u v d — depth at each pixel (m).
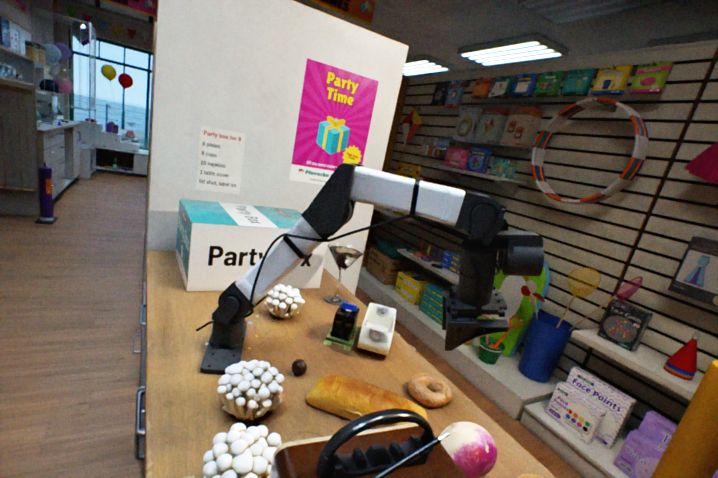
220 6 1.099
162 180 1.183
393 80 1.429
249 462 0.423
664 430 1.704
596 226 2.301
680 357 1.739
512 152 2.848
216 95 1.172
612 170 2.234
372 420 0.356
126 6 4.775
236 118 1.221
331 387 0.643
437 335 2.778
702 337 1.850
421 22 4.420
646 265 2.066
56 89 5.814
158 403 0.586
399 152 4.116
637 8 2.991
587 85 2.258
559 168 2.521
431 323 2.935
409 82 4.006
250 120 1.243
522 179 2.764
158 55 1.071
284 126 1.300
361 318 1.029
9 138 3.677
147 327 0.785
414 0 3.858
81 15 6.758
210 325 0.840
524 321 2.554
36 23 5.648
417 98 3.877
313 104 1.319
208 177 1.242
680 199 1.946
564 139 2.498
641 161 2.004
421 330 2.937
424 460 0.395
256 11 1.145
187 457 0.504
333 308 1.057
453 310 0.629
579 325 2.368
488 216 0.558
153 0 4.877
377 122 1.458
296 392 0.676
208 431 0.553
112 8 6.735
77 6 6.695
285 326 0.903
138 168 7.321
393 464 0.344
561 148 2.527
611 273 2.218
